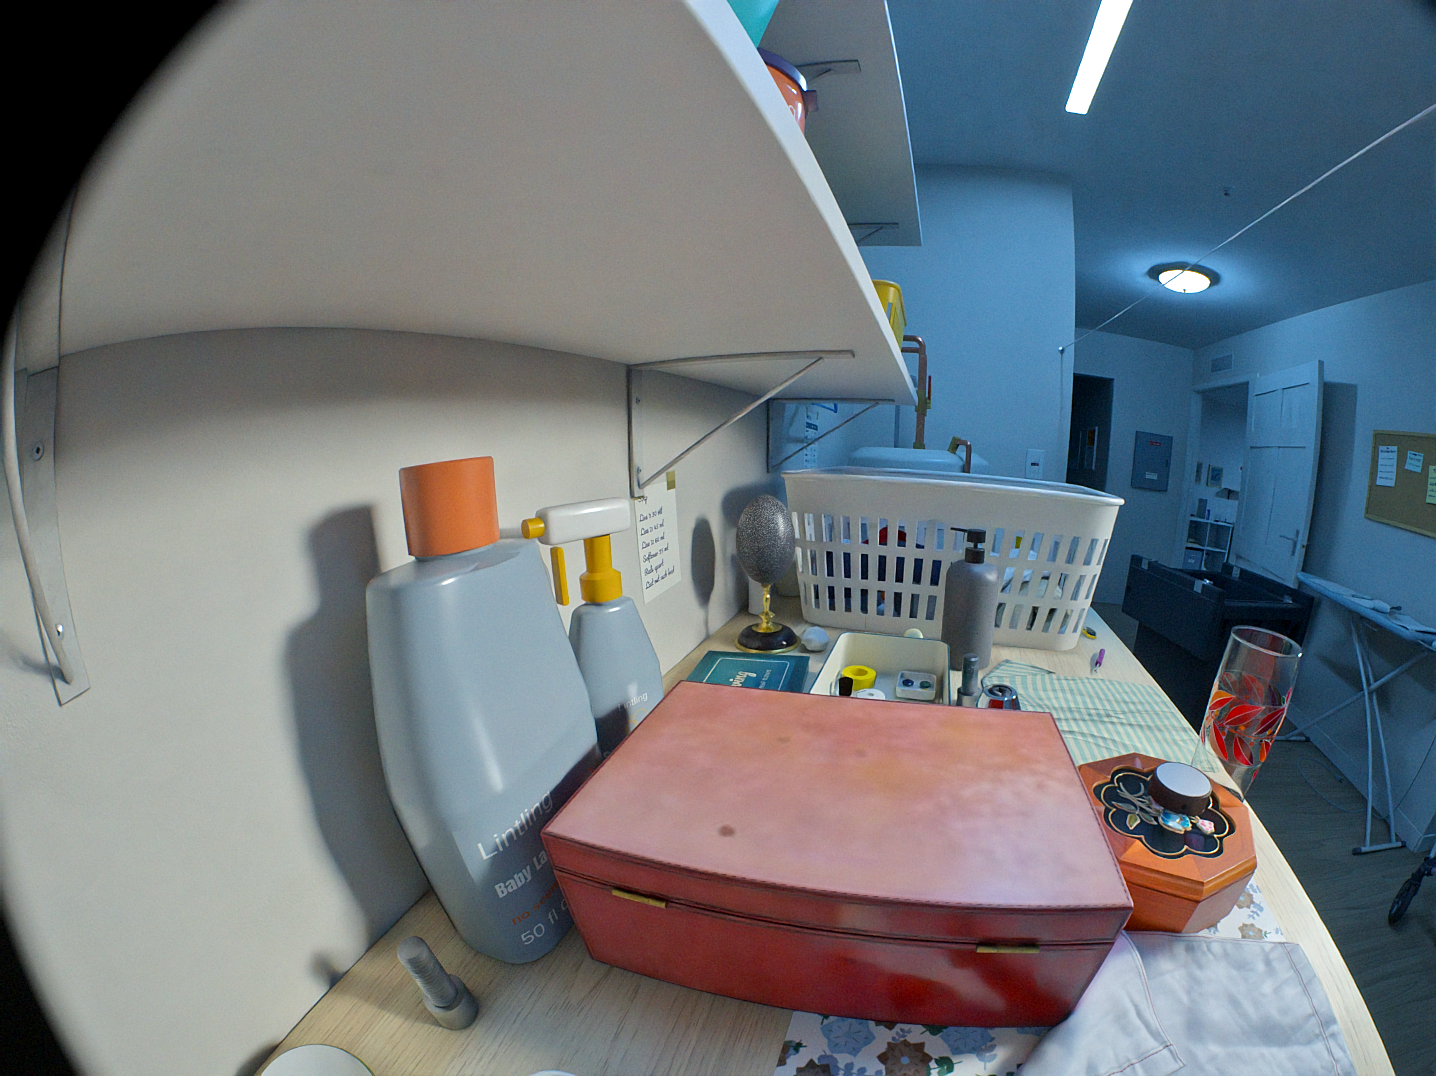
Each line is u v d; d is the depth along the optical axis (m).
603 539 0.376
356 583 0.238
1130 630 3.698
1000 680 0.675
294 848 0.183
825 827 0.250
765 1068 0.212
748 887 0.214
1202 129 0.844
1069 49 0.701
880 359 0.500
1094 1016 0.214
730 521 0.857
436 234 0.126
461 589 0.214
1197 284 2.007
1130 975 0.237
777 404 1.025
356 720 0.242
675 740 0.320
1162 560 4.172
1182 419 3.721
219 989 0.098
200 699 0.131
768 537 0.698
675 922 0.233
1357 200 0.745
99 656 0.066
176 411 0.096
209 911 0.111
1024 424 1.808
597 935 0.253
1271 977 0.217
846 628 0.863
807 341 0.420
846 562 0.867
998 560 0.752
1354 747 1.682
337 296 0.142
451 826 0.209
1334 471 1.908
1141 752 0.496
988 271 1.632
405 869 0.272
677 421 0.633
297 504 0.188
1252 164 0.900
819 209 0.160
